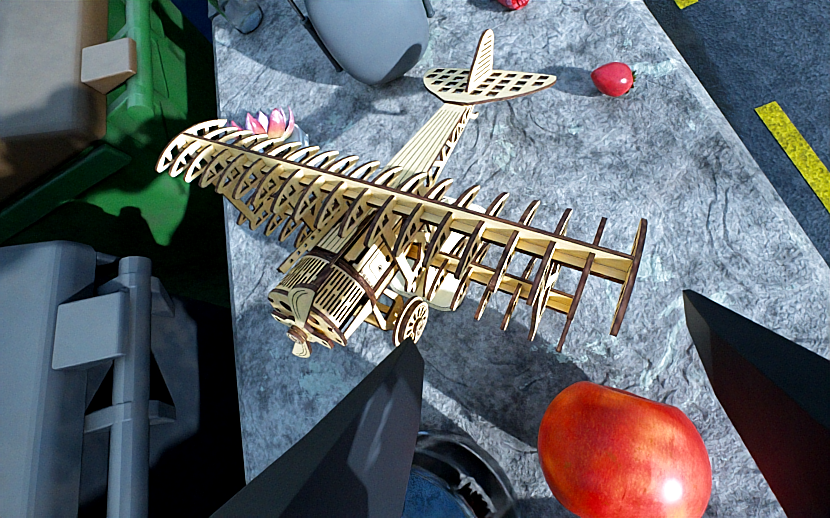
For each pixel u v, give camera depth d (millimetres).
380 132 333
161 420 370
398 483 89
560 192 267
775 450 58
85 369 340
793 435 52
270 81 400
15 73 420
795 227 222
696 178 241
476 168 293
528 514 224
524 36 311
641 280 236
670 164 249
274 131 323
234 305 341
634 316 231
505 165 285
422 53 314
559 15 306
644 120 262
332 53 290
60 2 474
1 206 476
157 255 701
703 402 209
